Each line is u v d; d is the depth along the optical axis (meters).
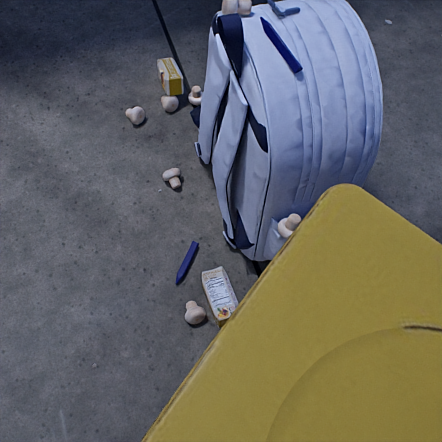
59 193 0.982
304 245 0.457
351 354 0.417
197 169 1.023
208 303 0.878
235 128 0.697
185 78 1.134
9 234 0.939
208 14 1.220
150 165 1.021
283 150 0.656
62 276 0.908
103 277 0.911
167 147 1.043
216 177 0.824
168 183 1.005
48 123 1.054
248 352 0.411
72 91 1.095
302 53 0.641
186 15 1.214
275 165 0.668
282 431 0.388
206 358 0.408
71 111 1.071
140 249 0.939
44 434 0.791
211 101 0.764
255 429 0.386
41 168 1.005
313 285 0.440
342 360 0.415
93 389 0.825
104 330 0.869
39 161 1.012
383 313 0.432
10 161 1.009
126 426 0.803
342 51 0.649
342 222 0.469
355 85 0.651
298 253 0.453
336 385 0.406
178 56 1.155
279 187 0.704
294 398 0.399
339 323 0.426
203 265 0.931
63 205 0.971
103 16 1.199
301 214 0.794
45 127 1.049
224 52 0.693
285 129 0.643
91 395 0.821
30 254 0.923
